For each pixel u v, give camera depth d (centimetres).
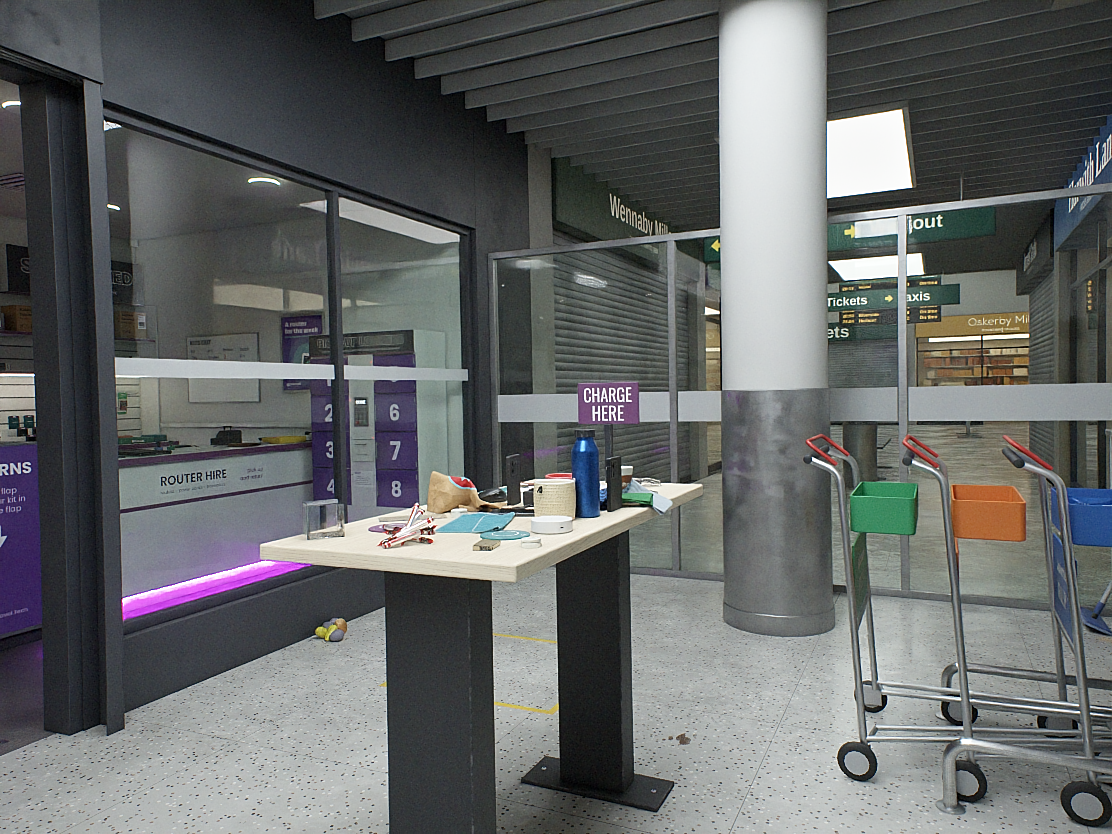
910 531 258.5
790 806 244.8
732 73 416.0
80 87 312.2
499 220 610.3
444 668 172.0
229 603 380.2
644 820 238.0
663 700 327.8
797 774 264.6
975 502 250.4
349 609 452.1
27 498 427.1
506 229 620.1
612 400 269.9
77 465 311.1
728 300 423.6
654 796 248.6
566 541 167.0
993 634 409.4
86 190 313.1
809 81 405.1
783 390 405.8
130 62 334.3
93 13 304.6
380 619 454.4
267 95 400.6
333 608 440.3
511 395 625.4
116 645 311.1
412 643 175.4
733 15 414.5
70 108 310.7
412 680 175.7
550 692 338.7
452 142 551.9
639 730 299.6
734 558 424.0
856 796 250.5
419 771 175.6
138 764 283.7
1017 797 250.0
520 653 389.7
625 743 252.4
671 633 416.9
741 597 420.4
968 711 247.9
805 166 405.1
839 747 283.8
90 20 303.5
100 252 306.1
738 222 415.1
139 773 276.9
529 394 653.1
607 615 250.9
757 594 413.7
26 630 426.9
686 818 238.7
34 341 311.4
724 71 422.6
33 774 279.6
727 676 353.8
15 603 421.9
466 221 567.3
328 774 271.1
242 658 383.5
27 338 643.4
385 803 251.1
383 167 482.8
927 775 263.6
